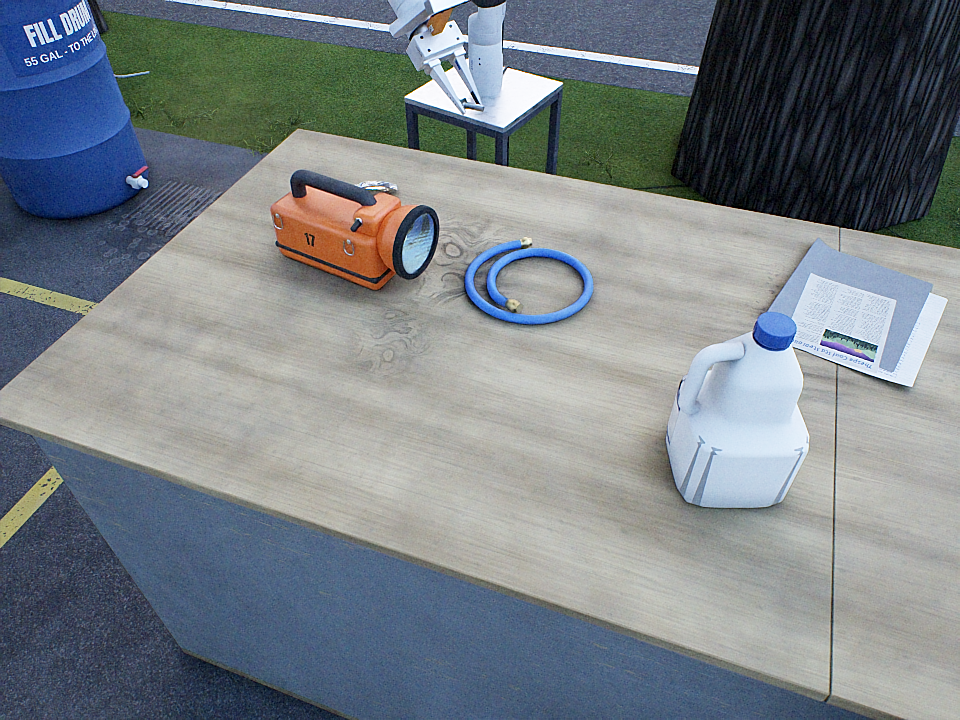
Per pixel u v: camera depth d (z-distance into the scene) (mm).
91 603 1853
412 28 1321
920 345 1184
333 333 1214
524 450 1036
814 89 2649
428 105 1998
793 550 920
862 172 2776
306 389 1123
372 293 1288
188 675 1722
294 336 1209
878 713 783
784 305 1246
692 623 852
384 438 1053
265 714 1658
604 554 917
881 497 976
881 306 1252
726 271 1328
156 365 1162
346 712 1617
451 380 1135
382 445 1043
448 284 1305
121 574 1910
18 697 1688
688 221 1443
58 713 1662
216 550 1225
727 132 2958
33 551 1960
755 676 822
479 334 1210
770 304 1261
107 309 1260
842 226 2927
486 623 1047
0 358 2492
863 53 2526
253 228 1433
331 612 1233
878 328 1212
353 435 1057
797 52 2595
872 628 847
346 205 1287
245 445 1045
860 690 797
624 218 1452
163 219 3089
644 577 894
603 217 1455
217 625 1513
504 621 1021
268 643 1474
